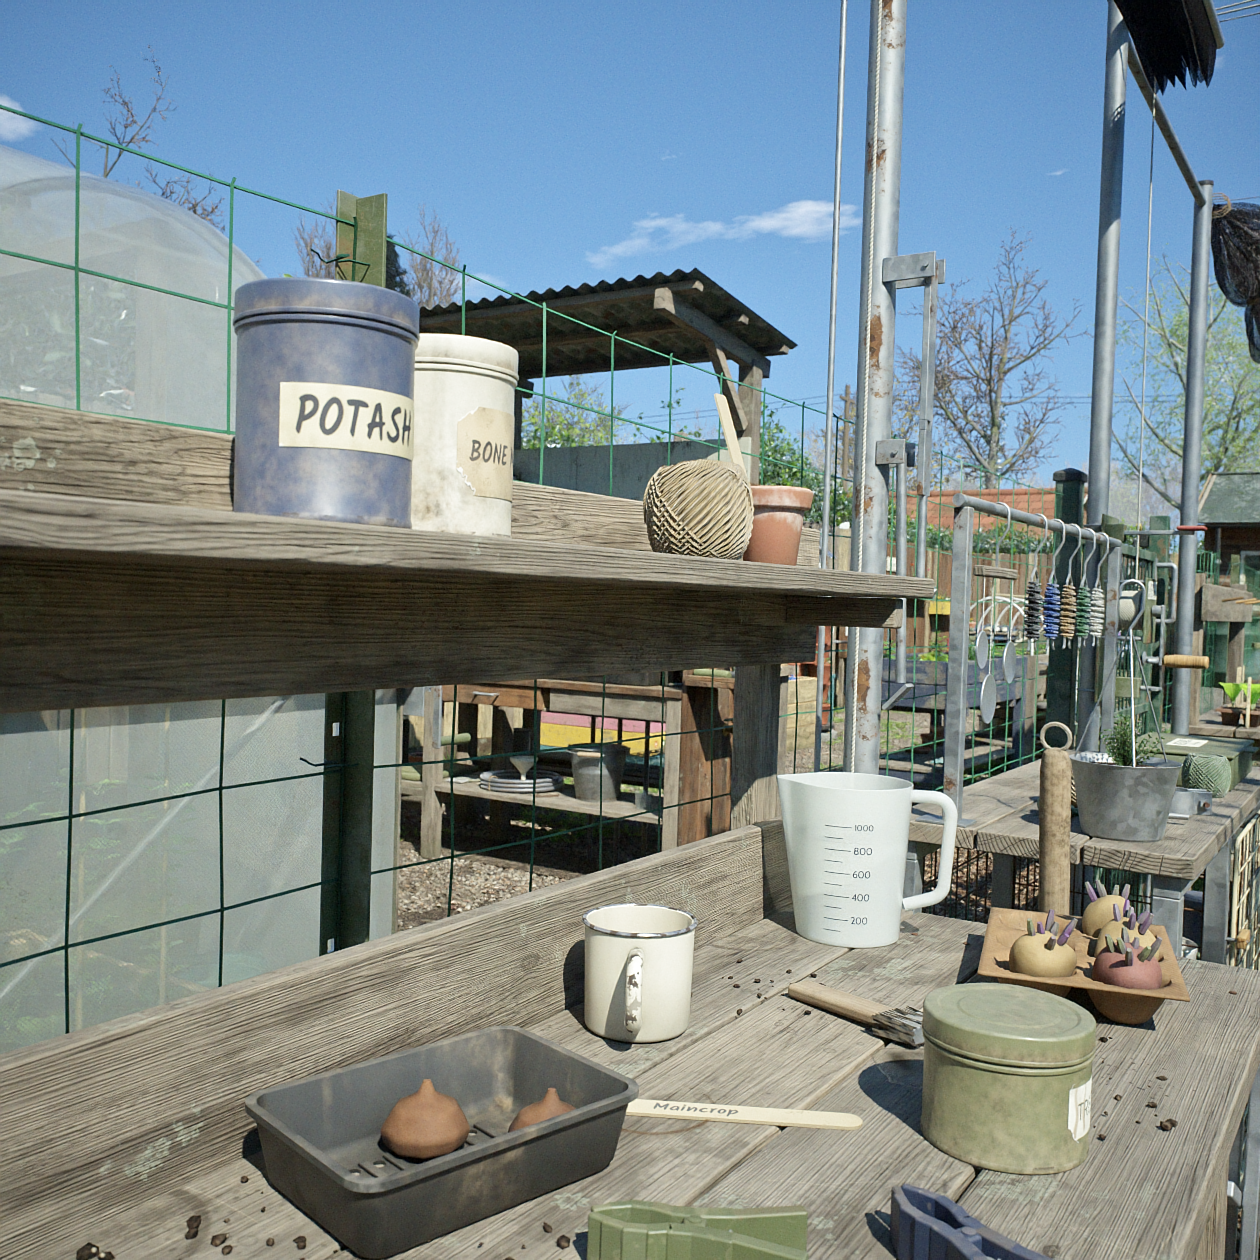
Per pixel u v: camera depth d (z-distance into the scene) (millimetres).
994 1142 659
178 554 458
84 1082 572
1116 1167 669
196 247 3179
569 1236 579
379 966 736
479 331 4772
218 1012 636
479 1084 715
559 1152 613
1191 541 3411
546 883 4483
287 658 665
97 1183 580
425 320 4627
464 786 4799
